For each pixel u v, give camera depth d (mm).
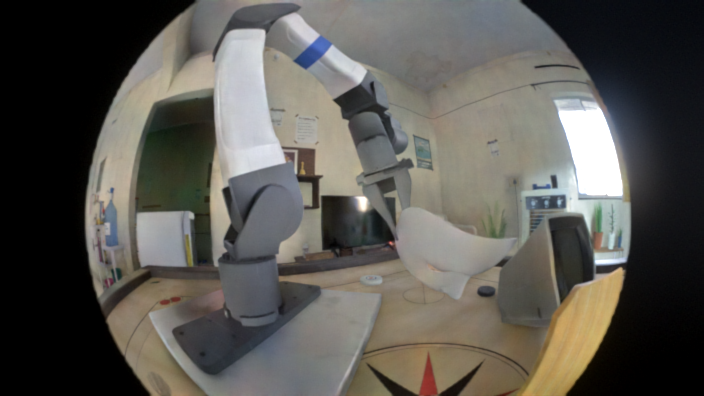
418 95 2374
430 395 76
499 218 1735
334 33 1295
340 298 230
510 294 125
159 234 637
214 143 2674
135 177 737
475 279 291
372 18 1059
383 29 1234
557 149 950
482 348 111
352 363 107
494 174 1753
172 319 100
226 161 129
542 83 754
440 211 2475
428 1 647
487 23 635
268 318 140
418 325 178
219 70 108
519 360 72
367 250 1739
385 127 313
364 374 109
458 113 2055
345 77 232
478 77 1601
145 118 623
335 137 1731
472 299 217
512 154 1500
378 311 217
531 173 1321
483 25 709
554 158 1015
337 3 805
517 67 1002
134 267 679
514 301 117
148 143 1697
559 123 814
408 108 2240
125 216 615
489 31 762
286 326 154
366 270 421
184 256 769
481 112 1741
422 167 2308
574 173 795
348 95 276
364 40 1440
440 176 2485
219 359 73
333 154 1723
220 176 1230
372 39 1419
